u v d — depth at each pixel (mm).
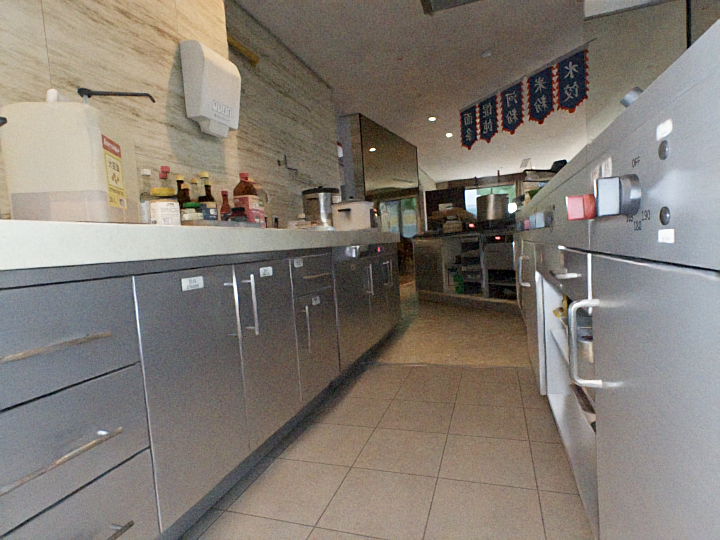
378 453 1457
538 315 1479
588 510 846
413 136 7243
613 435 526
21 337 701
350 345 2248
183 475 1039
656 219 354
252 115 3155
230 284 1222
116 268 883
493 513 1099
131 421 901
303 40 3640
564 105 4238
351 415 1799
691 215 291
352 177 5871
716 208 258
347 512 1146
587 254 630
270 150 3389
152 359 963
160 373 984
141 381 931
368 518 1115
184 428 1050
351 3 3136
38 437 720
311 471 1370
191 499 1062
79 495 784
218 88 1879
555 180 902
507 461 1346
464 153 9019
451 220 4920
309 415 1832
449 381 2140
